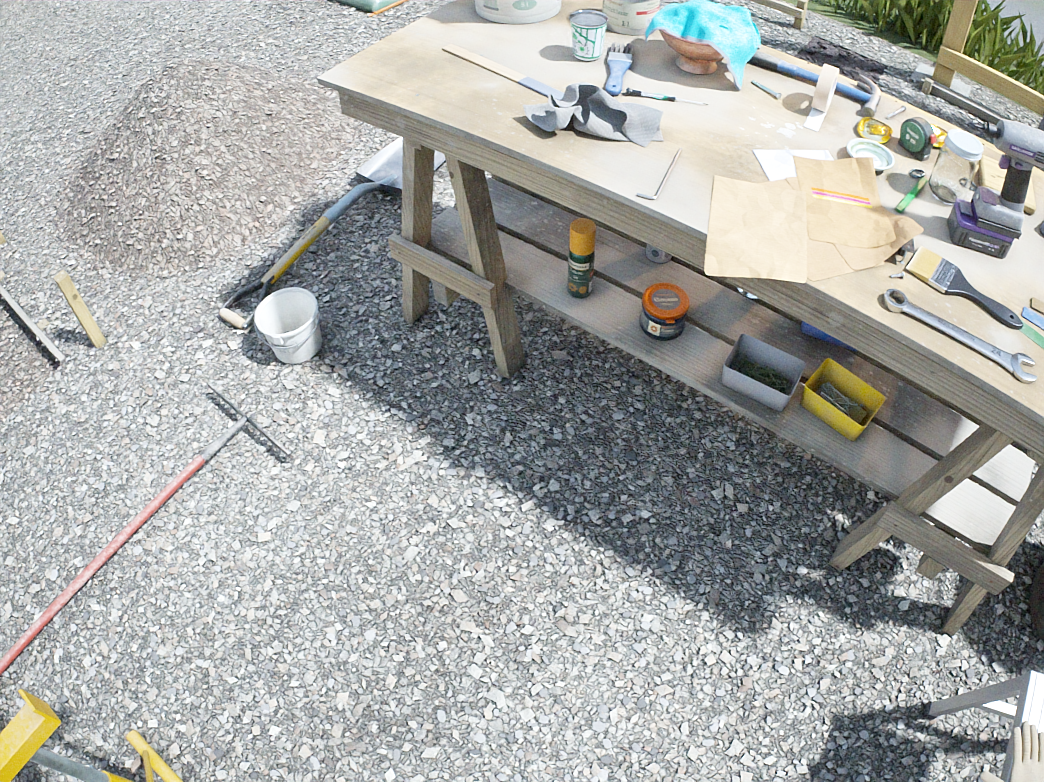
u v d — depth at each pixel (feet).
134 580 5.397
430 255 5.870
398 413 6.315
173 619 5.217
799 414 5.125
